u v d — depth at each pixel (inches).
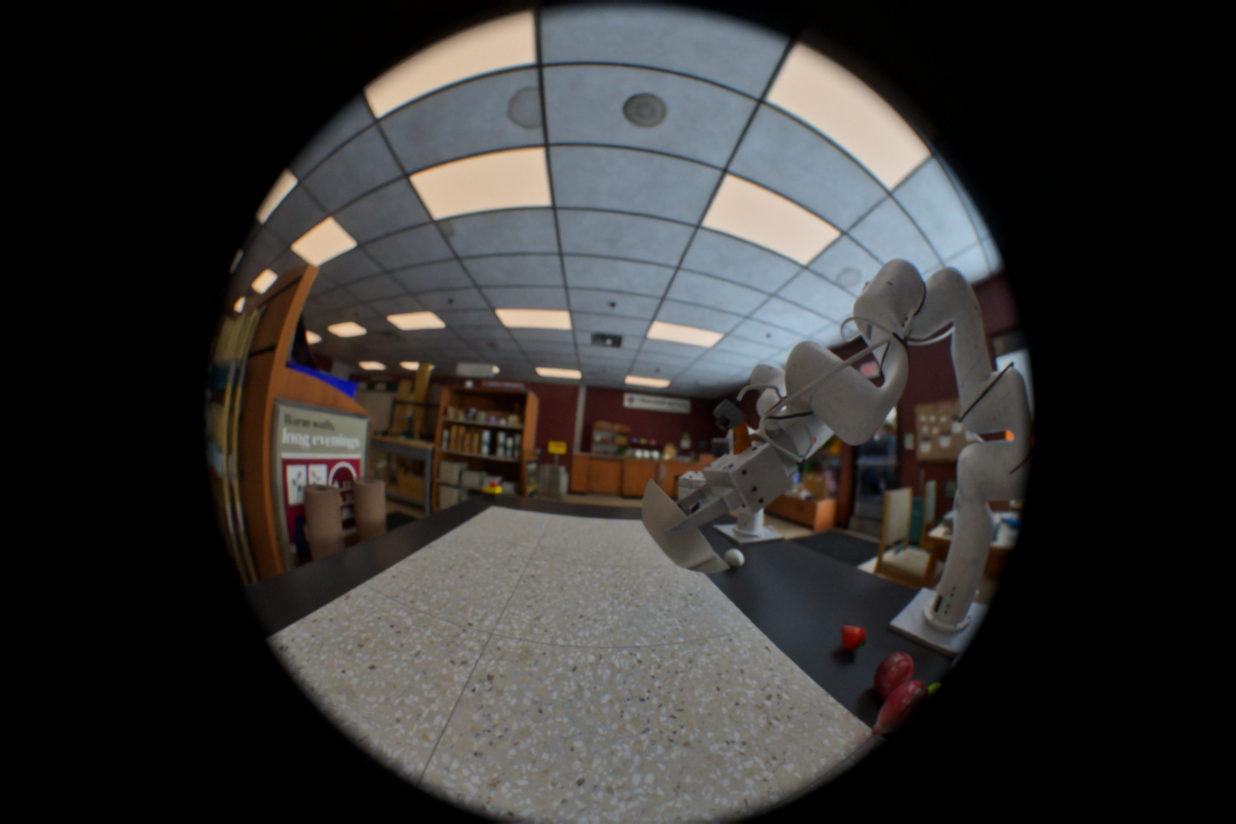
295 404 11.37
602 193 56.32
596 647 10.77
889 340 6.23
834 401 7.97
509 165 43.09
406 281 89.38
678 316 128.99
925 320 7.42
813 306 91.97
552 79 18.72
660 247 79.04
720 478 10.82
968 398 4.94
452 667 6.59
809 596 13.96
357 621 5.87
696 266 86.69
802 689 5.37
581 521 36.83
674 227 68.11
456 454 119.71
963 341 4.74
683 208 59.26
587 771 2.81
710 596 16.71
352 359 203.84
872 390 6.75
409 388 121.02
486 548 21.81
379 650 5.10
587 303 123.92
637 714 5.99
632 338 164.27
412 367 251.58
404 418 112.84
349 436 20.55
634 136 36.20
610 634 12.12
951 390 43.77
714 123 28.60
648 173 47.90
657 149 39.59
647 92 23.07
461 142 30.82
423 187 41.55
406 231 57.68
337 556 9.89
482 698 5.42
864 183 25.29
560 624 12.58
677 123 30.82
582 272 97.79
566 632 11.85
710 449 315.07
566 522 35.42
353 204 32.86
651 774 2.70
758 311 109.57
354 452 21.48
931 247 25.61
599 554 25.09
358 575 9.58
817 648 7.94
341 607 5.91
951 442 43.28
